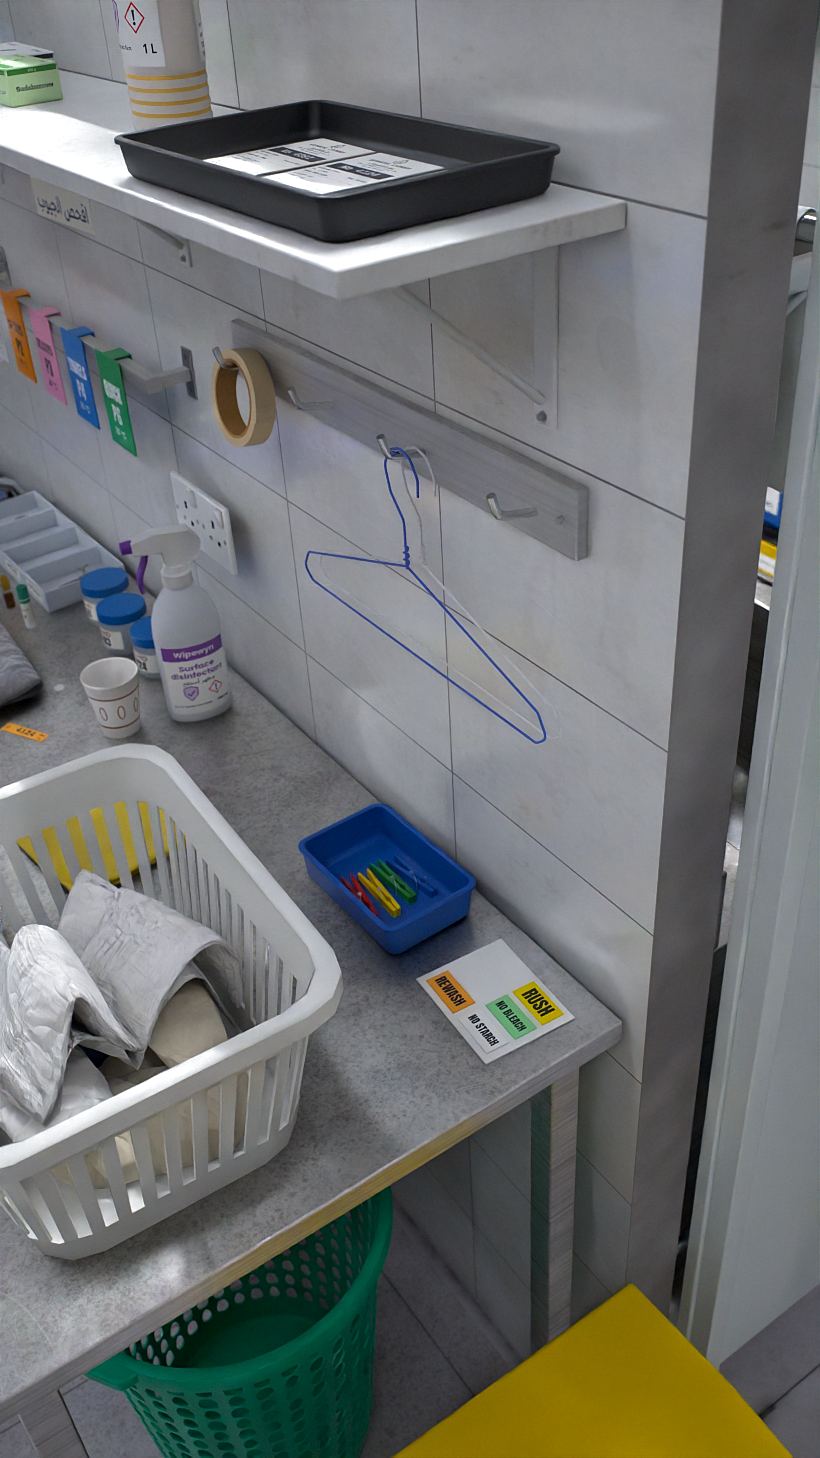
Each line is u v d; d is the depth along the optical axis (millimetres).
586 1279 1502
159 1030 1080
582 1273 1506
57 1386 944
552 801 1157
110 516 1968
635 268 817
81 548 2036
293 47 1055
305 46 1039
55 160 1021
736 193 755
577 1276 1522
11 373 2143
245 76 1138
